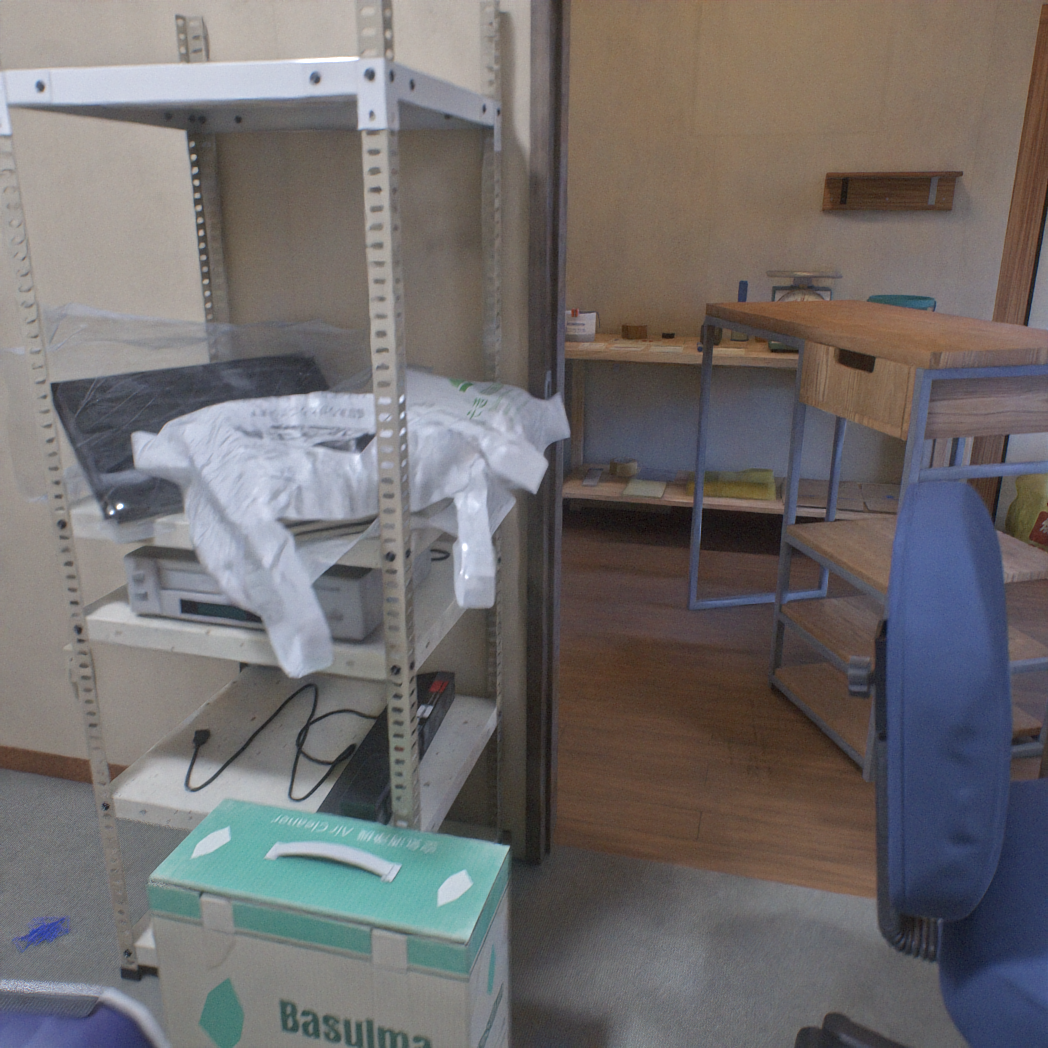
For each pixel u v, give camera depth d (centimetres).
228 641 135.1
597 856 192.4
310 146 159.1
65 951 167.6
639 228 377.9
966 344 196.2
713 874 187.4
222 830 134.0
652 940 170.4
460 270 158.8
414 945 115.8
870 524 245.4
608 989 159.7
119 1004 60.6
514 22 145.1
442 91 123.9
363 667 130.5
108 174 170.2
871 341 204.2
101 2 161.0
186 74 111.8
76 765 215.5
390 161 109.2
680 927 173.5
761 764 224.6
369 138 108.3
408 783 134.2
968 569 92.1
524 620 175.4
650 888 183.4
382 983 118.9
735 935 171.7
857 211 355.8
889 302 333.6
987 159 340.0
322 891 122.1
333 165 159.1
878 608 248.8
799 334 232.3
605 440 407.6
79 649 142.5
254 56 157.0
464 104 132.5
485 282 156.6
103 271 176.4
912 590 92.7
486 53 147.5
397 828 134.7
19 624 207.9
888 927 119.9
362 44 105.4
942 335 210.2
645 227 377.2
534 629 174.1
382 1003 120.0
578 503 411.7
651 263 380.7
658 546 369.9
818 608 248.7
